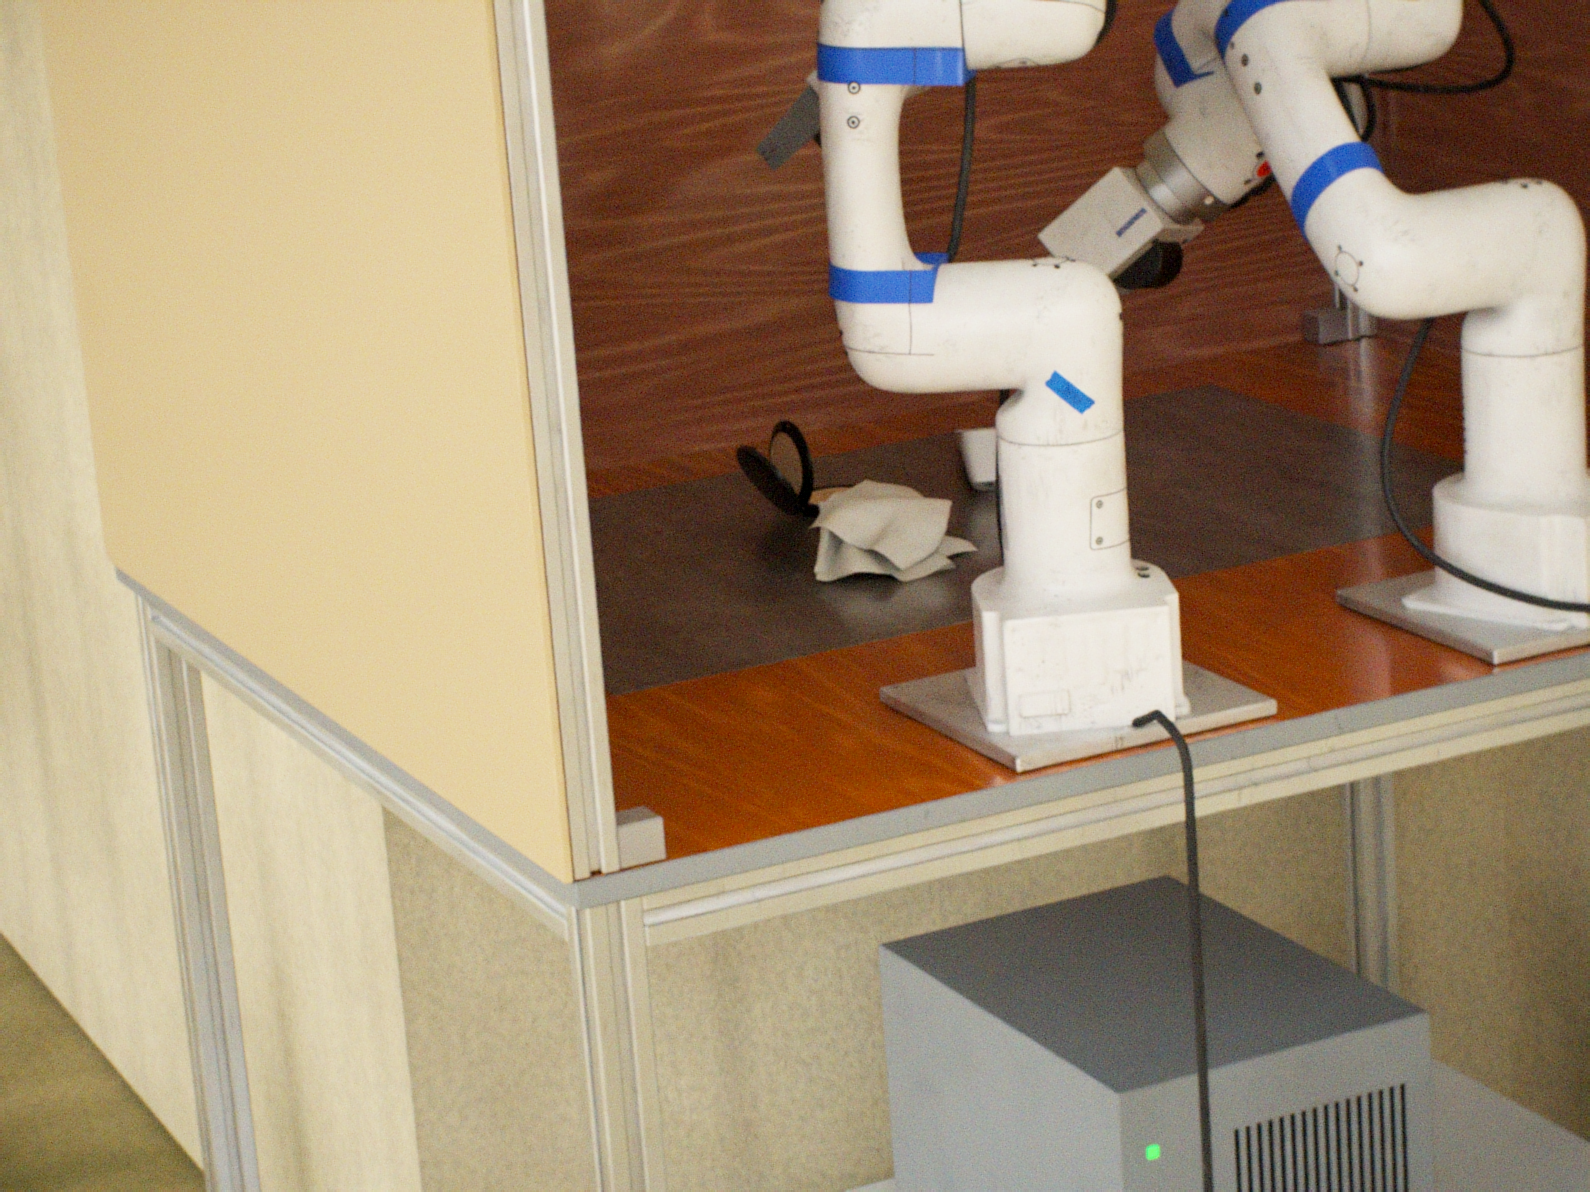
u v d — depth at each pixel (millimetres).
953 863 2472
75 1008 4696
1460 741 2621
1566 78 3277
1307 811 3811
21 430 4418
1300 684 2616
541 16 2227
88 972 4596
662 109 3280
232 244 2706
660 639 2822
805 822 2422
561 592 2306
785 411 3388
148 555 3040
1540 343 2654
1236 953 3269
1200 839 3767
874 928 3641
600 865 2358
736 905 2413
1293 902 3826
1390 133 3521
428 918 3455
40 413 4320
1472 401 2689
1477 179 3415
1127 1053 3083
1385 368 3470
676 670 2746
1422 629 2694
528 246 2252
